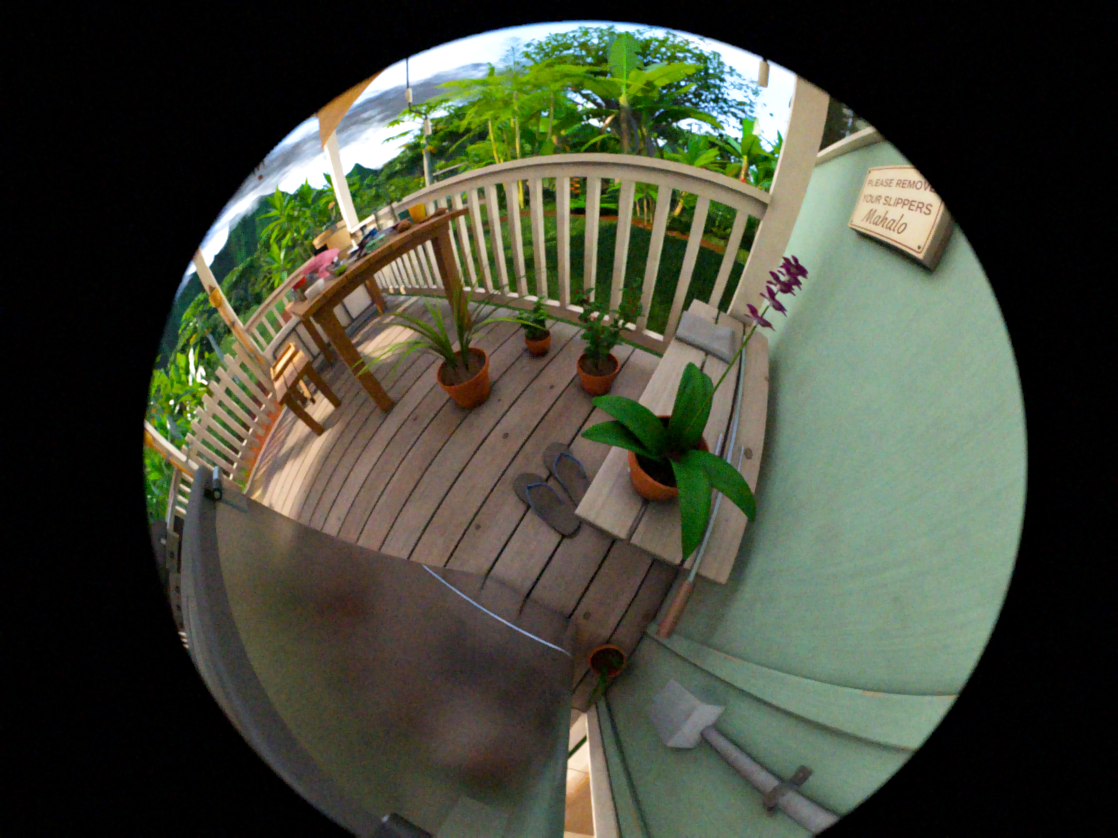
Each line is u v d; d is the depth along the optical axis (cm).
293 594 6.3
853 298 21.7
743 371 58.0
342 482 88.4
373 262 47.4
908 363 10.2
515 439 99.4
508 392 108.7
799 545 28.3
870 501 16.0
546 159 40.5
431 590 29.4
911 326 8.1
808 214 35.0
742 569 42.4
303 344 102.6
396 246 51.1
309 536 13.6
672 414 36.4
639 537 41.8
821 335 36.7
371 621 12.0
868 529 14.9
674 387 55.0
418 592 25.3
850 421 24.0
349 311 134.2
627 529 42.4
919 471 8.5
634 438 35.2
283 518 10.9
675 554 40.6
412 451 96.4
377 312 153.9
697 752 14.7
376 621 12.5
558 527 84.7
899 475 11.7
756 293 59.1
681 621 54.2
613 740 31.5
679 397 36.1
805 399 41.8
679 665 39.7
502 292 116.9
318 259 41.8
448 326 131.7
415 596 23.4
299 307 39.3
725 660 26.9
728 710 18.2
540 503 88.0
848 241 17.5
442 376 92.8
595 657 62.3
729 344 61.7
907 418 11.1
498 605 44.6
